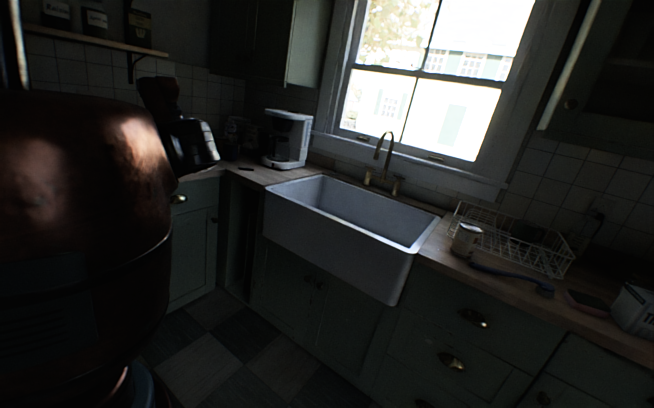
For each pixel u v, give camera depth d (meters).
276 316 1.498
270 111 1.500
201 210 1.414
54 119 0.313
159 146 0.458
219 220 1.594
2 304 0.309
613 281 1.011
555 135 0.908
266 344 1.516
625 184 1.061
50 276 0.331
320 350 1.351
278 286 1.437
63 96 0.357
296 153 1.676
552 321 0.765
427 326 1.003
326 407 1.259
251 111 2.113
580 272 1.033
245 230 1.686
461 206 1.407
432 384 1.042
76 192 0.334
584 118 0.859
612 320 0.770
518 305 0.805
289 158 1.715
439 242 1.058
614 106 1.024
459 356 0.967
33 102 0.307
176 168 0.512
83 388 0.419
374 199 1.520
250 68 1.598
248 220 1.524
